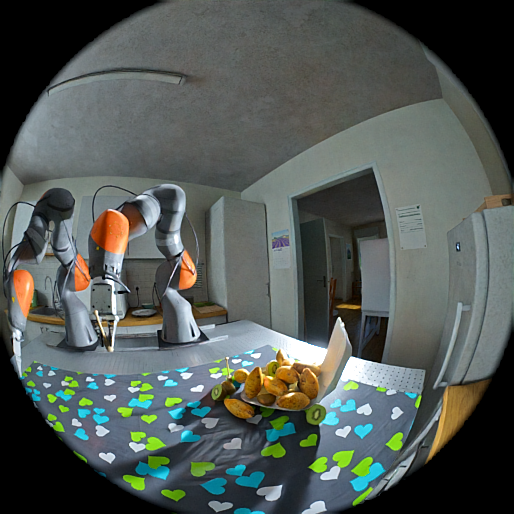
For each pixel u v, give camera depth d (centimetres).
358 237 515.7
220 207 178.2
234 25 23.4
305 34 27.8
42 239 21.4
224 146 142.7
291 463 13.9
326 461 12.2
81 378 23.9
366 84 54.3
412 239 78.5
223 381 48.4
